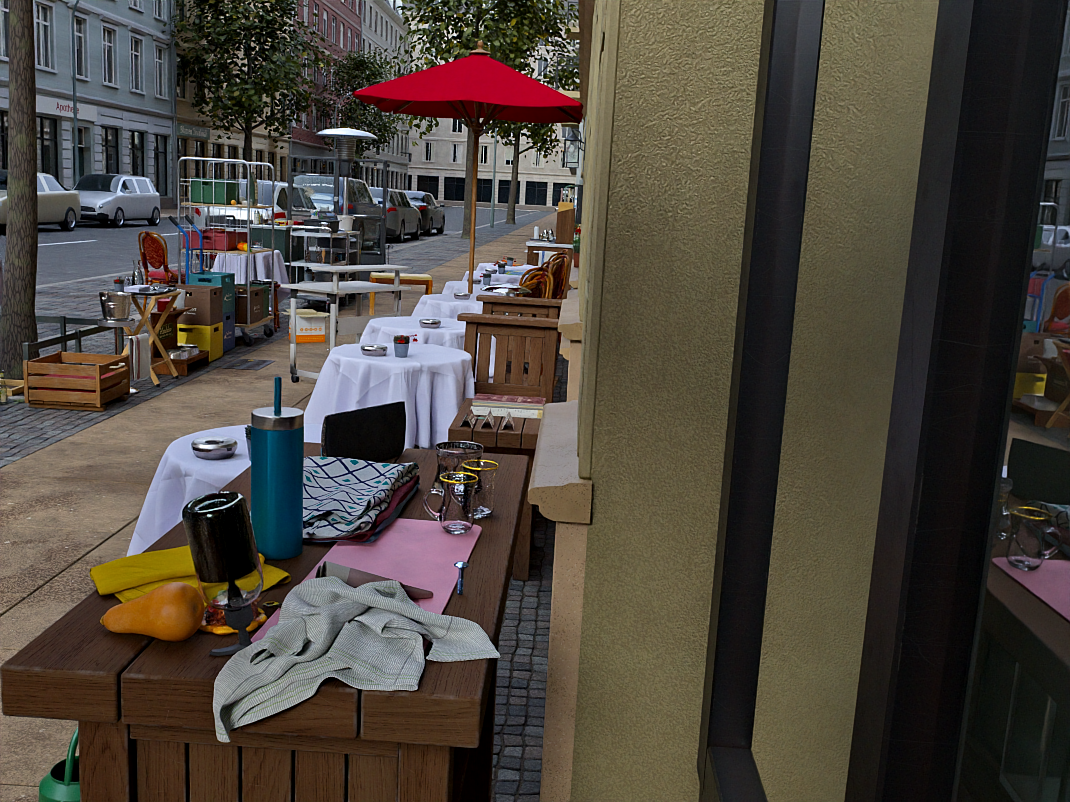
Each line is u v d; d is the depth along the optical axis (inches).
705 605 66.09
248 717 44.49
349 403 178.36
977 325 28.53
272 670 44.75
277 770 50.20
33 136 288.75
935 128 29.53
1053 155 68.91
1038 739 76.49
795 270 58.53
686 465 64.46
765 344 59.36
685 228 61.82
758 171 57.79
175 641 48.00
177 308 325.65
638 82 60.40
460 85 280.98
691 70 60.16
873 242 61.54
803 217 58.00
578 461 69.30
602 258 62.34
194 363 333.67
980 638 75.24
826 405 63.44
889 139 60.44
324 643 45.70
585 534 65.58
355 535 62.05
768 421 60.17
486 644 49.45
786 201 57.86
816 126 60.46
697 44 59.89
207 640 48.69
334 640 47.26
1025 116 27.48
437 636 49.91
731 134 60.73
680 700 67.34
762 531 61.39
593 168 74.19
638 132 60.92
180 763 50.33
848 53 59.66
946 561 29.78
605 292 62.70
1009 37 27.13
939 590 29.95
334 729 45.04
